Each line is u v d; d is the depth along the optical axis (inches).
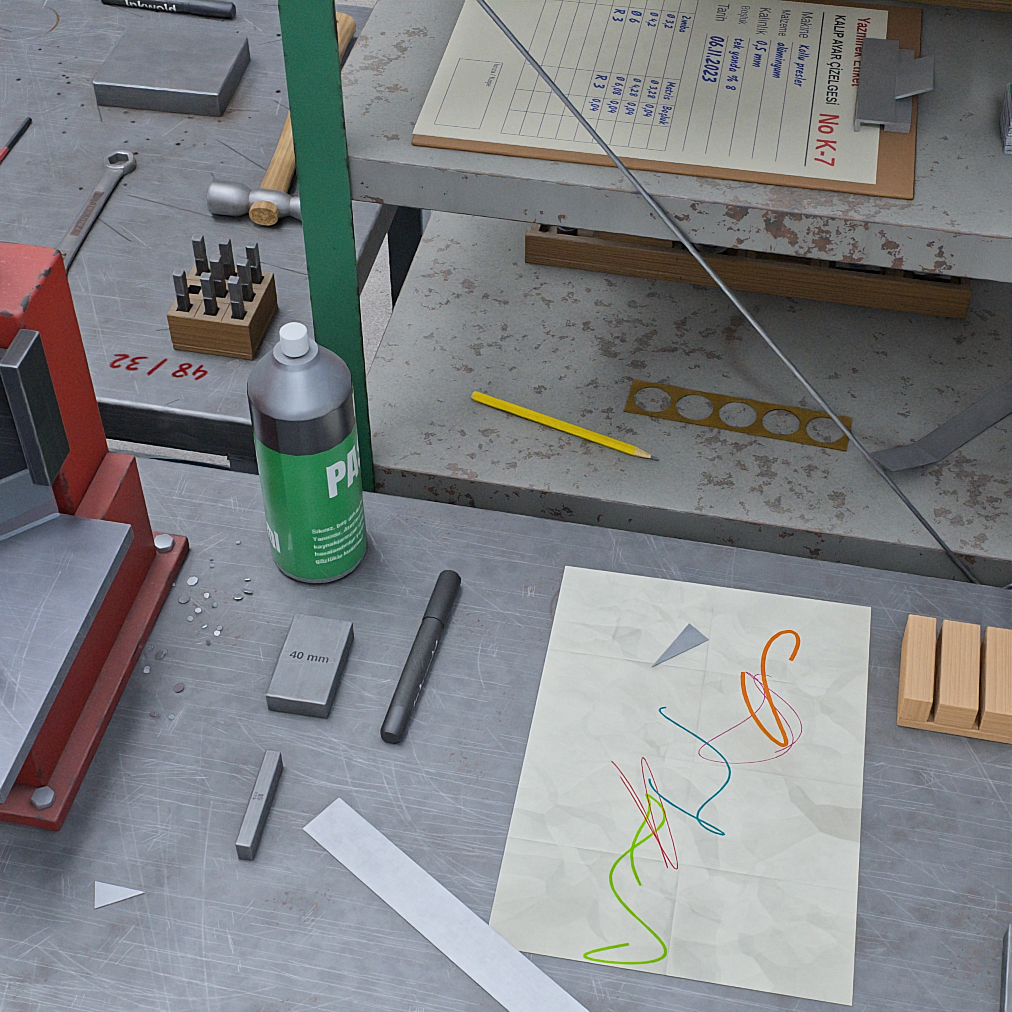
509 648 44.72
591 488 50.38
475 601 45.84
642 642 44.81
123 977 38.25
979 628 43.62
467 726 42.99
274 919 39.25
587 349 54.66
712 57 45.96
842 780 41.80
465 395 53.19
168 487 48.82
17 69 63.90
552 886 39.79
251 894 39.70
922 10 47.85
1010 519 49.47
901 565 49.43
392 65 45.99
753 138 43.35
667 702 43.46
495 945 38.69
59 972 38.34
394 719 42.45
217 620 45.41
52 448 39.50
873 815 41.14
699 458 51.24
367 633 45.08
